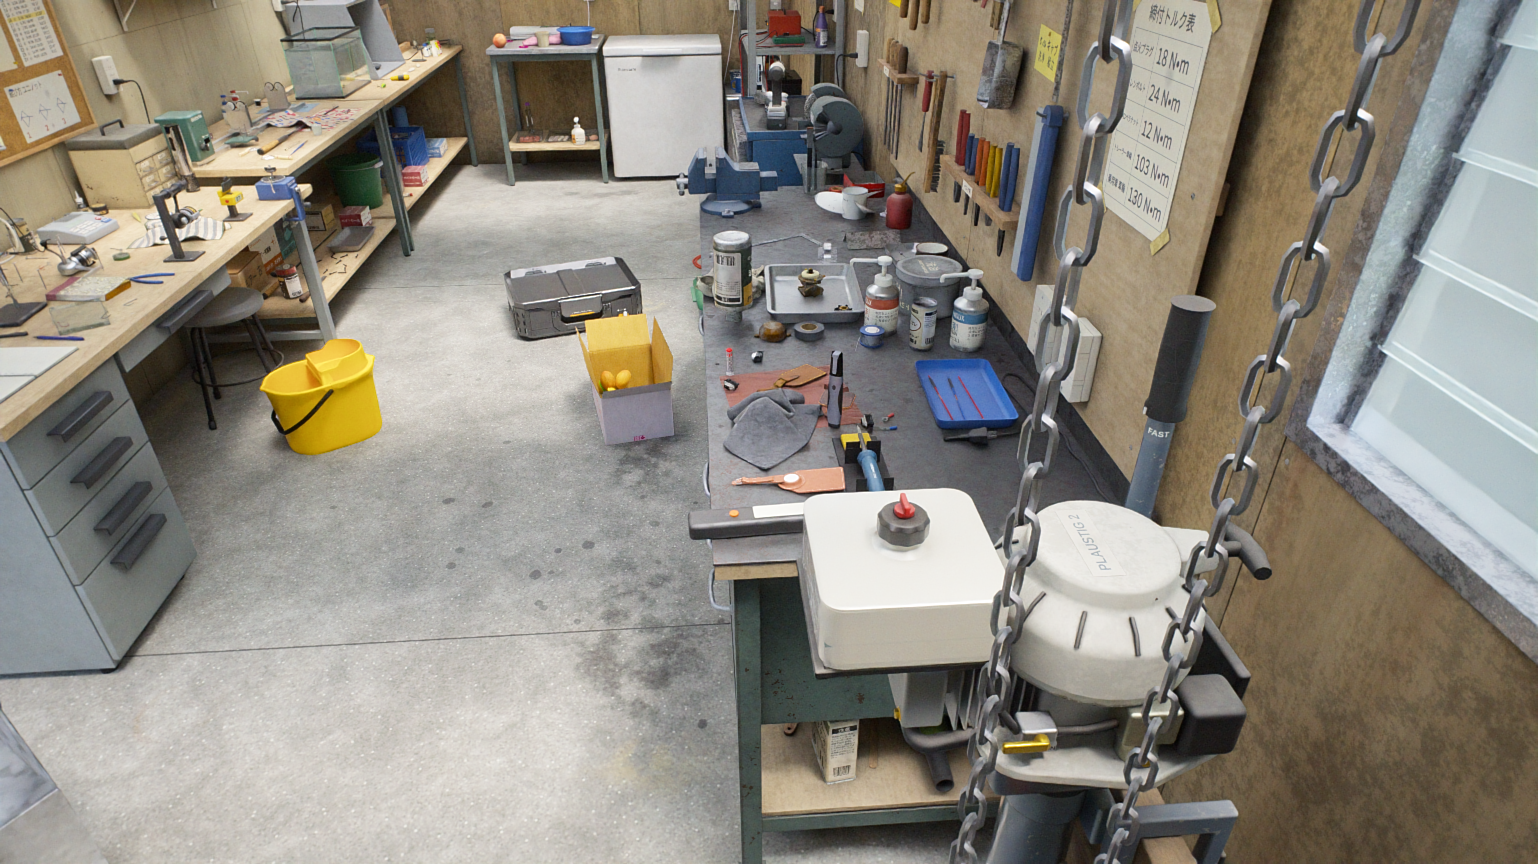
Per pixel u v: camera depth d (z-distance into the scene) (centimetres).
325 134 382.6
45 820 147.1
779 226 258.9
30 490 196.3
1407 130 82.8
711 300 212.9
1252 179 107.3
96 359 215.9
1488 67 79.7
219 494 293.2
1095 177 32.0
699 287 213.1
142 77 352.3
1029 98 166.1
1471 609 78.7
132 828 188.8
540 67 611.5
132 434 231.3
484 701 217.6
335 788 196.8
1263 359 36.3
